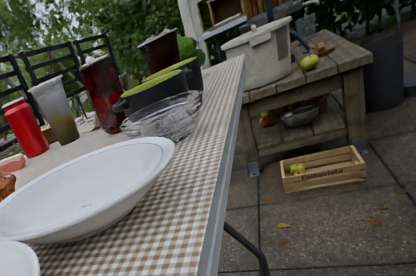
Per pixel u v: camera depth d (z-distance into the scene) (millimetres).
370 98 1987
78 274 246
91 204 334
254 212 1570
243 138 1848
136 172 351
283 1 2009
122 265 233
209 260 239
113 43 4987
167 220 265
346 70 1510
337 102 2391
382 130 1780
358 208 1318
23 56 3022
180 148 419
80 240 297
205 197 273
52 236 256
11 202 369
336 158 1639
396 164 1473
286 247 1277
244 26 2121
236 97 573
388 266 1036
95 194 357
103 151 402
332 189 1492
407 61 2536
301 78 1582
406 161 1465
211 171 316
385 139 1690
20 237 246
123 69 5166
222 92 615
